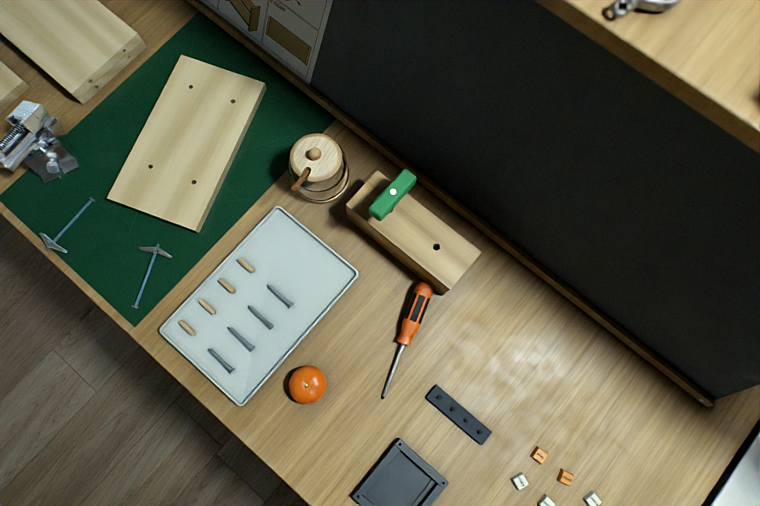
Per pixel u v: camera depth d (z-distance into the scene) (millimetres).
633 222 619
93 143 802
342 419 706
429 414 707
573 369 720
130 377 1438
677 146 541
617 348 727
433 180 769
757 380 642
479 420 705
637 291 671
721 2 349
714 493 691
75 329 1470
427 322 736
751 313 597
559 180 645
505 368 721
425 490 680
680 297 639
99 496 1367
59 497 1367
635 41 342
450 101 673
